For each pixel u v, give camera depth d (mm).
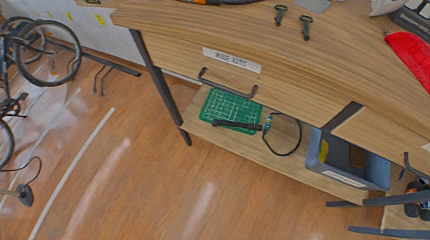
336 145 731
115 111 1246
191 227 866
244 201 927
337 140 742
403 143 238
